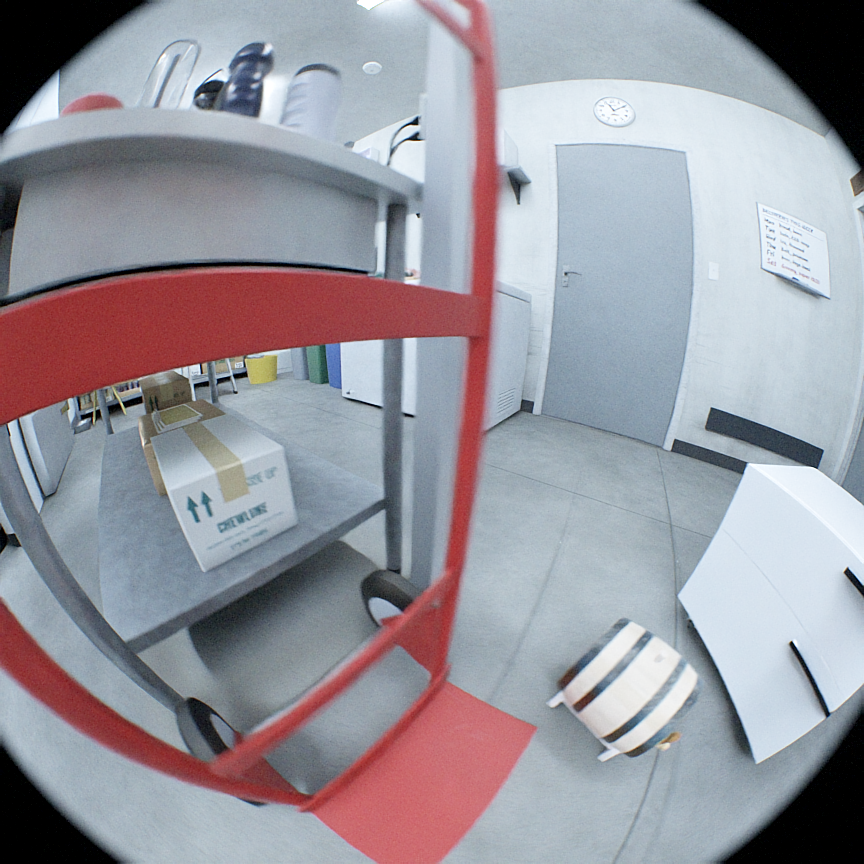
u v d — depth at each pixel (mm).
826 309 523
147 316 59
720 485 1127
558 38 545
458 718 389
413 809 226
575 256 1583
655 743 185
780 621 202
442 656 399
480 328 219
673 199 1025
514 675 471
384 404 556
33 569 376
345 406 2114
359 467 1279
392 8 450
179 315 67
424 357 482
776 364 929
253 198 251
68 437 1146
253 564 440
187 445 469
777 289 776
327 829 176
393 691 444
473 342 225
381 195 373
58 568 145
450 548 308
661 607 563
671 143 822
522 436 1686
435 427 512
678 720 186
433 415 507
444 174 350
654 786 169
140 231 168
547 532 900
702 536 793
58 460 887
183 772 66
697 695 200
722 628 343
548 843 138
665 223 1133
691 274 1157
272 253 302
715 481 1170
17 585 281
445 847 158
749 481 367
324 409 2038
